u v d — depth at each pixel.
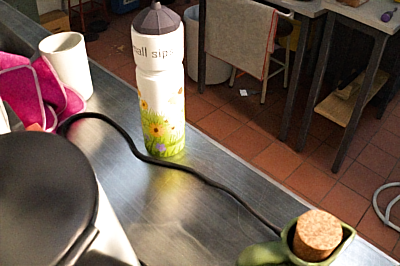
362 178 1.641
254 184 0.471
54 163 0.185
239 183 0.471
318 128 1.921
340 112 1.542
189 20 1.938
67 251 0.150
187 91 2.143
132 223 0.416
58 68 0.530
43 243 0.148
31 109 0.501
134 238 0.400
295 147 1.768
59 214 0.161
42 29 0.839
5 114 0.377
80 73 0.559
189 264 0.378
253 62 1.587
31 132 0.208
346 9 1.195
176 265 0.376
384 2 1.329
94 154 0.502
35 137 0.202
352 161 1.730
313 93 1.527
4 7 0.994
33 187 0.169
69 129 0.542
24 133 0.206
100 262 0.159
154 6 0.374
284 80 2.163
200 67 2.002
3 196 0.162
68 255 0.147
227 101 2.078
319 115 2.013
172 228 0.413
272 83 2.250
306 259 0.224
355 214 1.475
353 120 1.437
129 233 0.405
